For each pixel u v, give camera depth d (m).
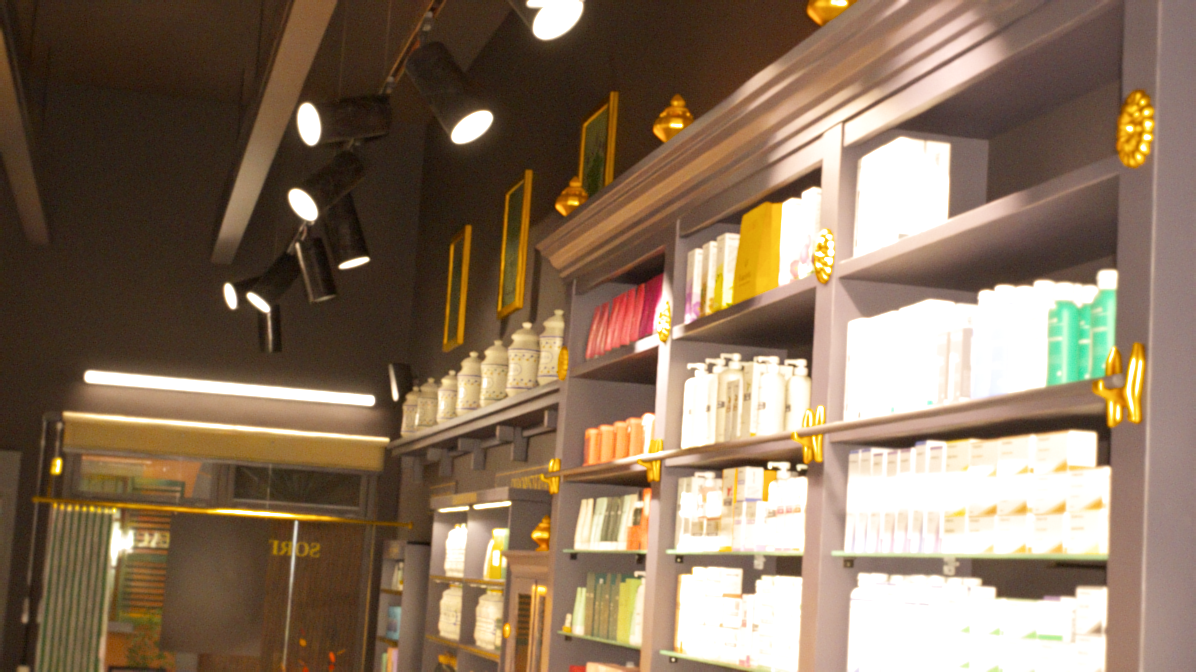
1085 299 2.880
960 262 3.446
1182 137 2.572
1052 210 2.942
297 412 11.880
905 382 3.402
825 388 3.694
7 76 7.413
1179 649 2.491
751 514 4.190
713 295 4.639
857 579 3.653
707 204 4.614
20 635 11.345
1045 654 2.839
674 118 4.869
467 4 9.567
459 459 9.863
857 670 3.566
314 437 11.813
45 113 11.701
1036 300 2.937
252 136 8.193
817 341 3.762
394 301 12.101
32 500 11.443
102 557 10.818
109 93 11.808
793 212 4.074
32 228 10.984
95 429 11.542
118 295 11.692
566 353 5.931
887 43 3.433
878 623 3.471
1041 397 2.723
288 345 11.910
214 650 11.534
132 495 11.681
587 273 5.793
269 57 7.318
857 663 3.568
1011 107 3.554
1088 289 2.879
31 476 11.456
